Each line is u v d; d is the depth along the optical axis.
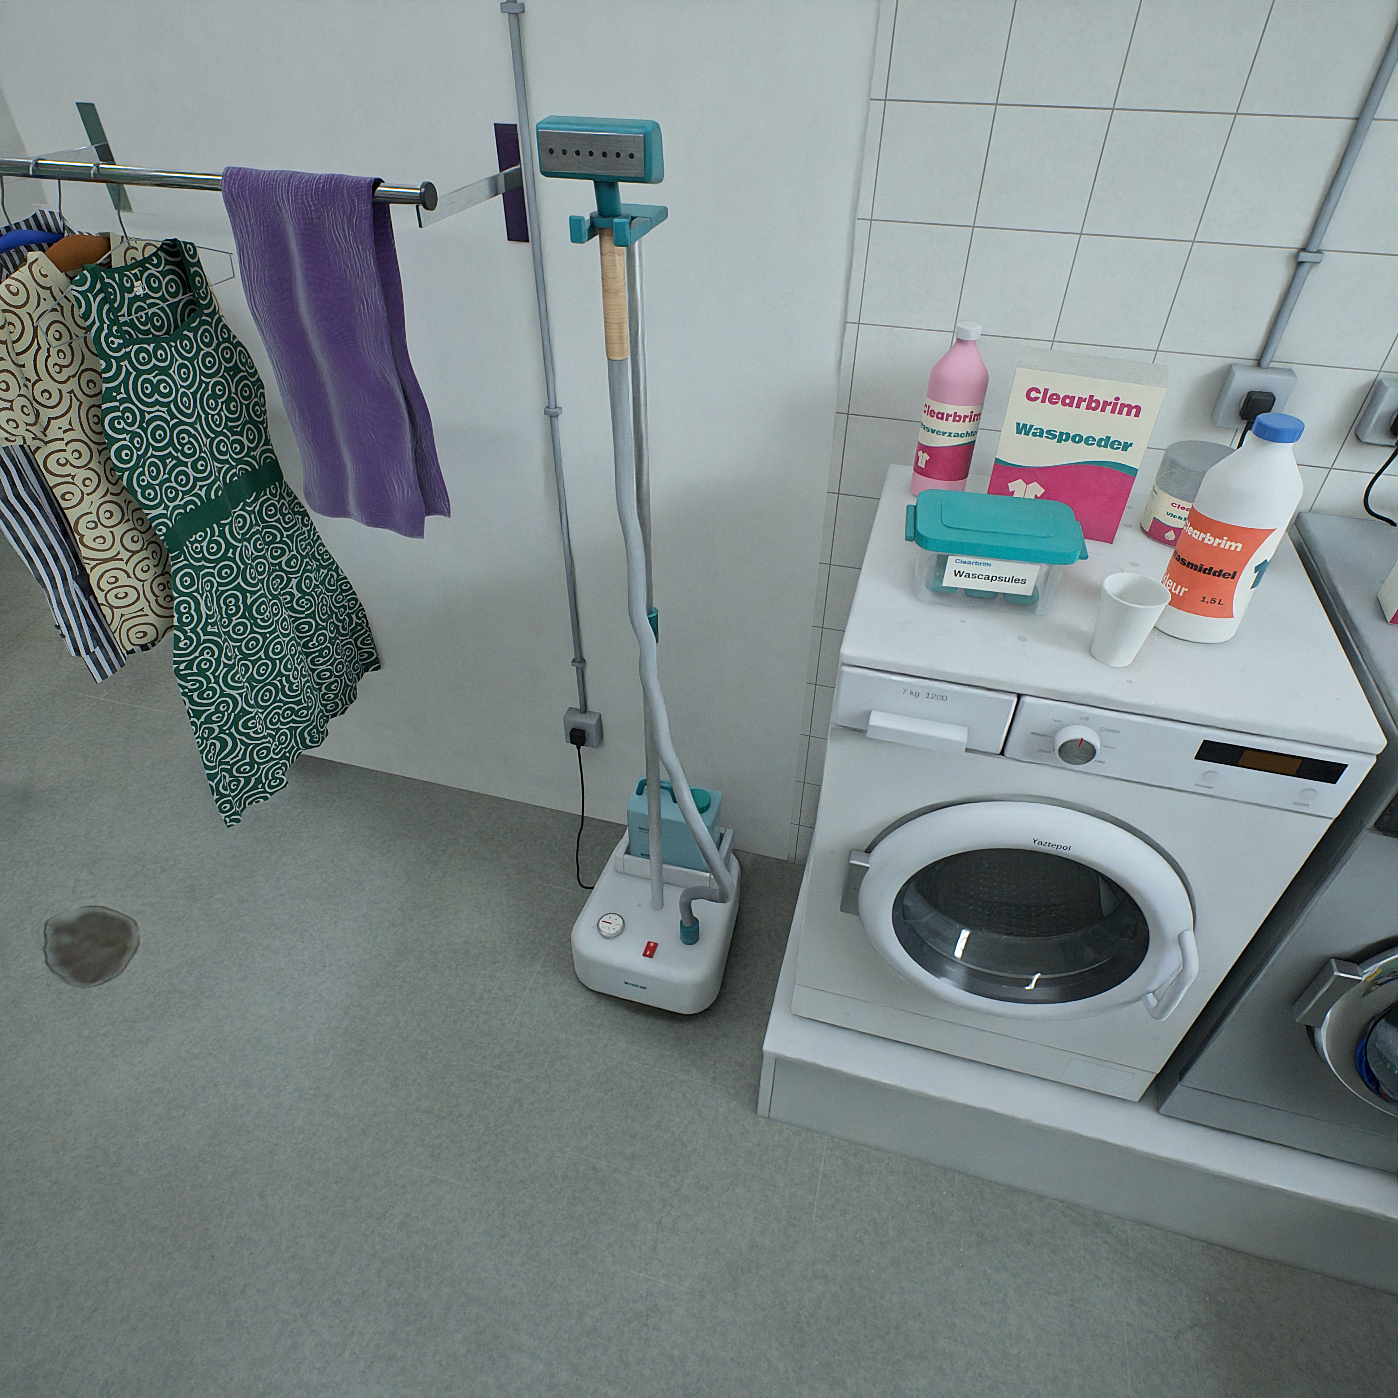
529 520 1.844
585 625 1.981
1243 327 1.277
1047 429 1.216
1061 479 1.249
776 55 1.234
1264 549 1.001
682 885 1.965
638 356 1.164
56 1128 1.751
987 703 1.061
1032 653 1.071
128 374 1.385
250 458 1.661
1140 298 1.290
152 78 1.490
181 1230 1.612
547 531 1.848
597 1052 1.882
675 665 1.981
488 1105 1.793
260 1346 1.478
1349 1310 1.528
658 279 1.467
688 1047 1.892
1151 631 1.108
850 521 1.637
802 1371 1.457
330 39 1.377
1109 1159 1.524
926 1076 1.537
